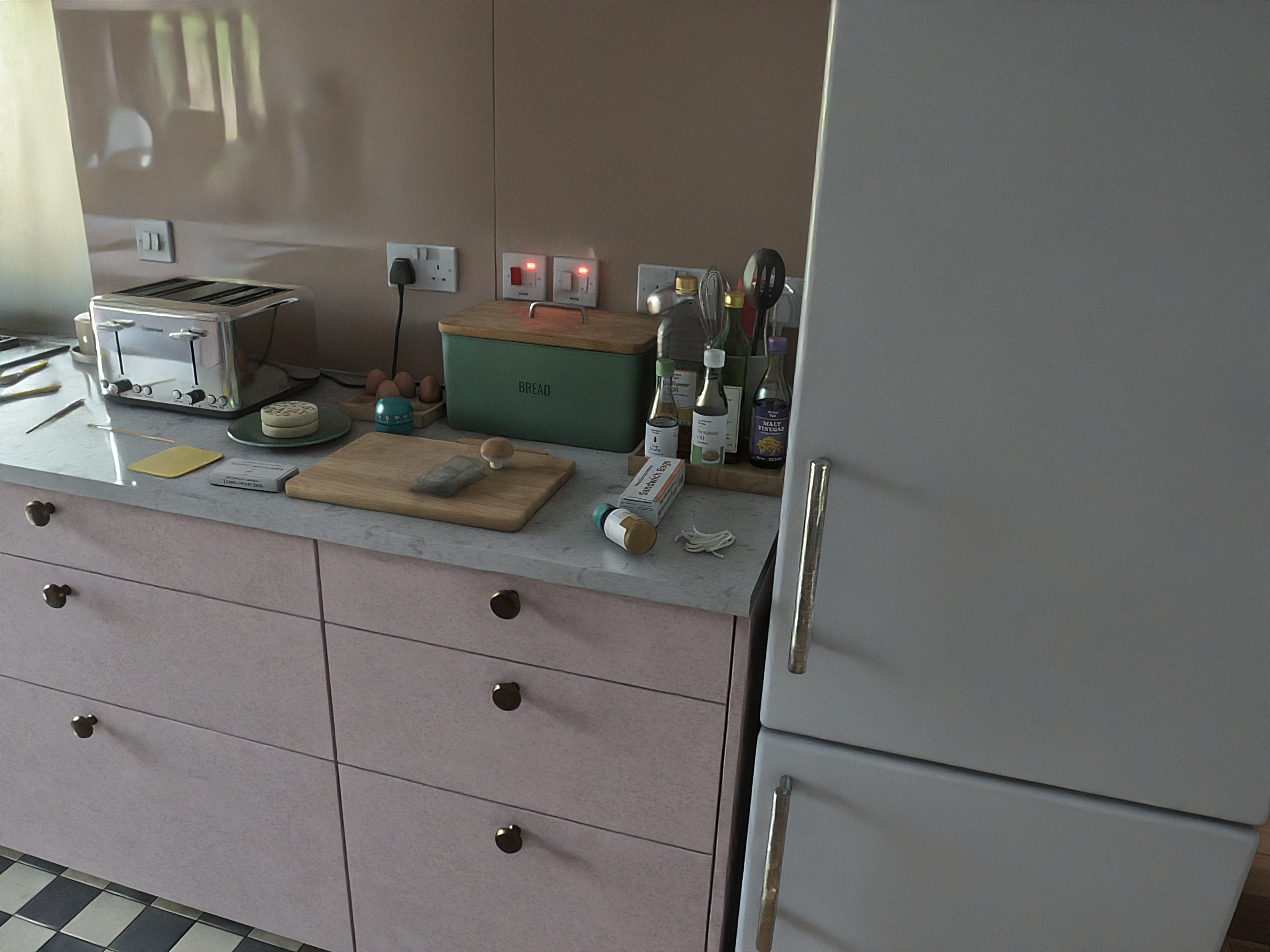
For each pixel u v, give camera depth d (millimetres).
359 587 1373
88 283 2107
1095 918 1204
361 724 1463
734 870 1452
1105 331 972
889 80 951
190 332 1638
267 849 1627
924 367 1036
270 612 1440
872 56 948
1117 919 1195
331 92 1790
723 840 1340
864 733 1209
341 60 1763
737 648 1229
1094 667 1094
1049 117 921
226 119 1871
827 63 965
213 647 1500
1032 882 1212
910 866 1256
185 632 1507
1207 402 966
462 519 1324
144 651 1549
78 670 1613
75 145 1992
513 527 1310
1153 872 1159
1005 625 1108
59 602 1524
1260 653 1034
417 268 1851
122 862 1761
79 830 1767
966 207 970
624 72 1627
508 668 1345
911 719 1183
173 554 1457
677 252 1705
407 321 1907
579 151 1694
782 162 1603
